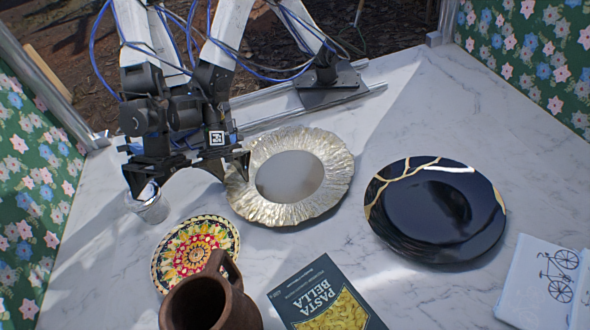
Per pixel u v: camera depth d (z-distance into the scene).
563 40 0.714
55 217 0.826
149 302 0.666
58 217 0.836
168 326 0.451
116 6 0.680
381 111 0.928
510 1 0.819
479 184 0.690
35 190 0.788
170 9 3.877
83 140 1.022
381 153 0.820
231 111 1.060
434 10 2.717
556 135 0.761
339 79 1.006
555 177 0.687
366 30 2.700
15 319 0.638
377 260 0.637
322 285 0.588
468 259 0.583
